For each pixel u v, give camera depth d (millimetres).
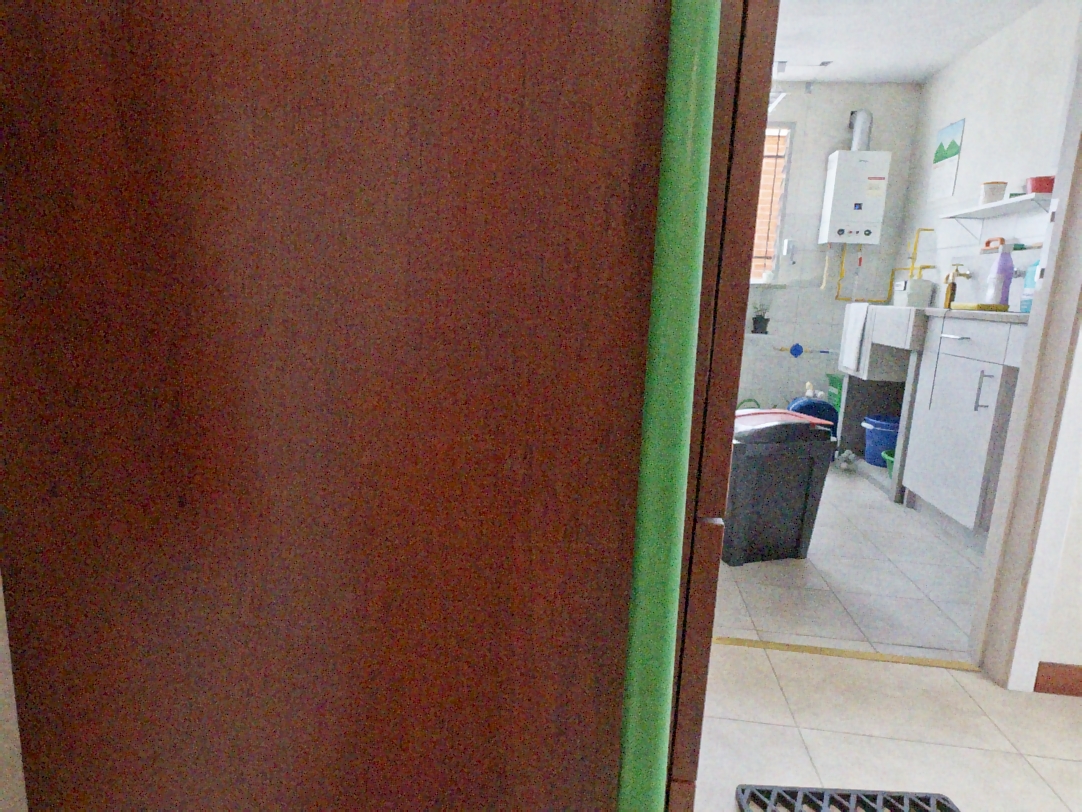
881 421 3566
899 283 3892
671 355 298
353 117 381
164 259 411
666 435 299
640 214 371
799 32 3450
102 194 409
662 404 299
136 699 475
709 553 403
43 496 454
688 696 422
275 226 399
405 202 386
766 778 1215
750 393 4631
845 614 1867
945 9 3102
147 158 401
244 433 426
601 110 363
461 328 396
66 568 462
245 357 416
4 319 433
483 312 392
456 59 368
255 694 462
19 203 417
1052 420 1430
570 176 372
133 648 467
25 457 450
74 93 399
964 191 3545
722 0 346
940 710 1445
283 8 375
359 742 458
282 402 419
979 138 3432
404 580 431
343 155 386
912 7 3097
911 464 2811
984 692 1520
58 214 415
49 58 397
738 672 1554
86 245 416
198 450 433
